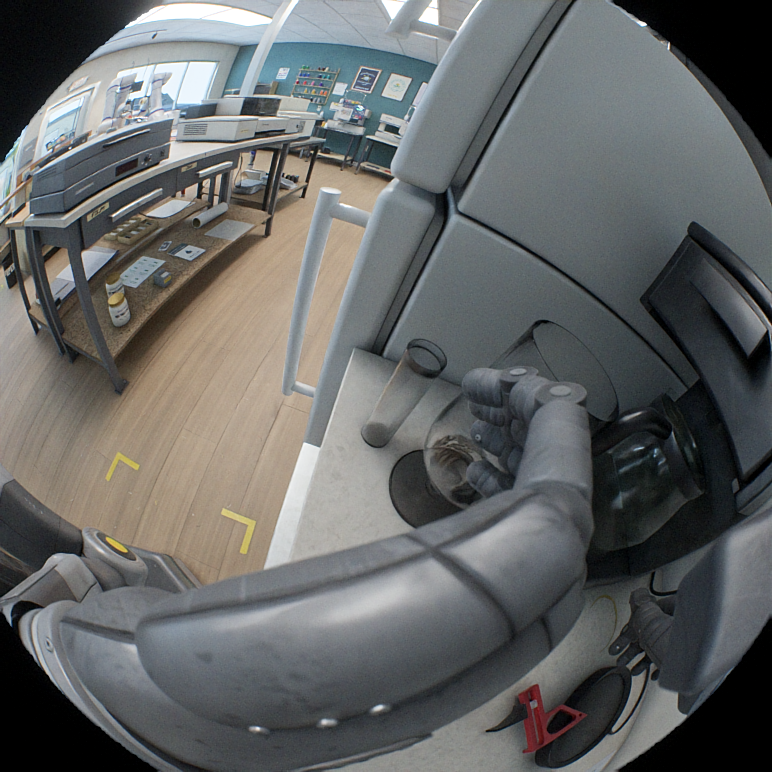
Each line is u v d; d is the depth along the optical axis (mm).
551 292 248
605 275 218
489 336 301
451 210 232
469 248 234
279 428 1196
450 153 174
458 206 210
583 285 234
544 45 75
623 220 172
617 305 236
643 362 277
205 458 994
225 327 1402
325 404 432
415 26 97
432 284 268
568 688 142
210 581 733
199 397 1129
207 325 1366
